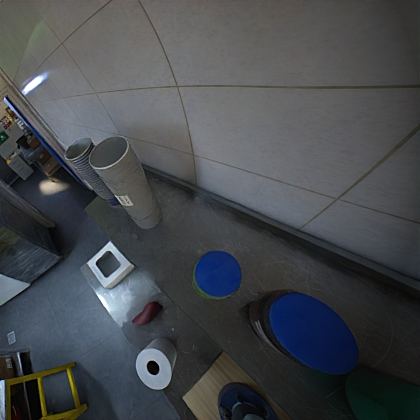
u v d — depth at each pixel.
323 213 0.092
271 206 0.184
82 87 0.561
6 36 0.704
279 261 0.146
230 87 0.164
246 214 0.246
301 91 0.080
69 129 1.182
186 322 0.366
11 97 1.840
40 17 0.396
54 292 1.586
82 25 0.318
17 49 0.740
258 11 0.076
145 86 0.325
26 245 1.577
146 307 0.481
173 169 0.462
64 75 0.593
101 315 1.109
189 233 0.350
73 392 0.531
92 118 0.704
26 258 1.619
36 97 1.235
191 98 0.245
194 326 0.335
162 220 0.438
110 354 0.753
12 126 4.641
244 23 0.096
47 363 0.850
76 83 0.571
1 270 1.514
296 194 0.128
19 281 1.704
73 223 2.375
